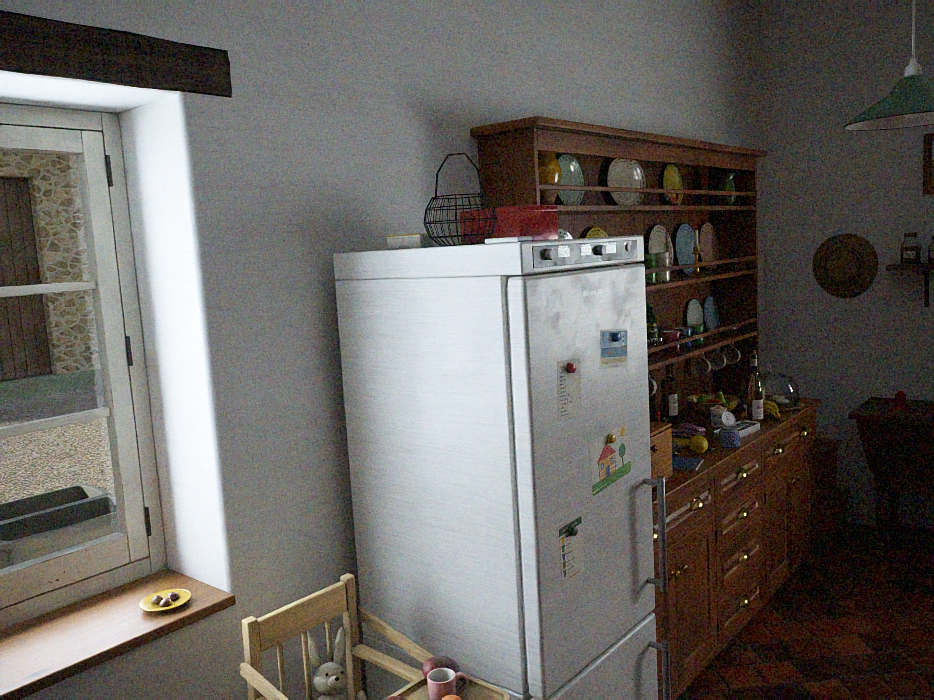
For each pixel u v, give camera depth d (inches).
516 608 77.01
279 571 85.82
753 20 184.89
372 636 91.60
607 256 82.74
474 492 78.53
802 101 185.18
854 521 190.04
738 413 155.02
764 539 142.63
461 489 79.59
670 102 153.59
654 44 147.74
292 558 87.11
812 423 162.31
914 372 177.65
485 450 76.89
